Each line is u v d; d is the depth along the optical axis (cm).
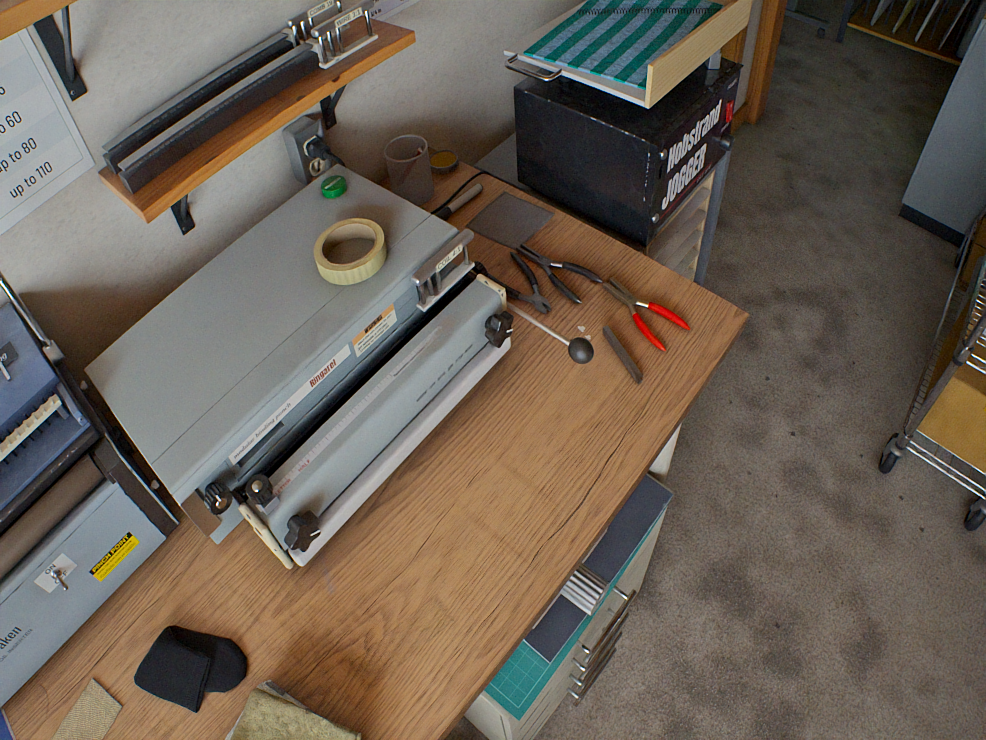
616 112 103.8
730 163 271.1
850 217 246.4
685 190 117.6
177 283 100.1
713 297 101.7
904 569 161.7
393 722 69.4
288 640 75.7
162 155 75.9
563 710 152.5
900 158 269.1
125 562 79.1
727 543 173.2
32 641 70.8
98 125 77.1
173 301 84.9
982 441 148.9
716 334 97.2
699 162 117.0
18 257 76.1
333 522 79.1
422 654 73.7
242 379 75.5
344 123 112.4
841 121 288.4
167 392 75.5
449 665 72.8
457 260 111.2
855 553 166.5
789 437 190.3
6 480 68.2
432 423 87.4
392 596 78.2
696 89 107.2
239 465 75.1
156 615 78.4
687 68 100.1
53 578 69.6
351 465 79.8
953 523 167.2
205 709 71.1
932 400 150.2
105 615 78.6
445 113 132.1
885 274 226.5
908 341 207.2
